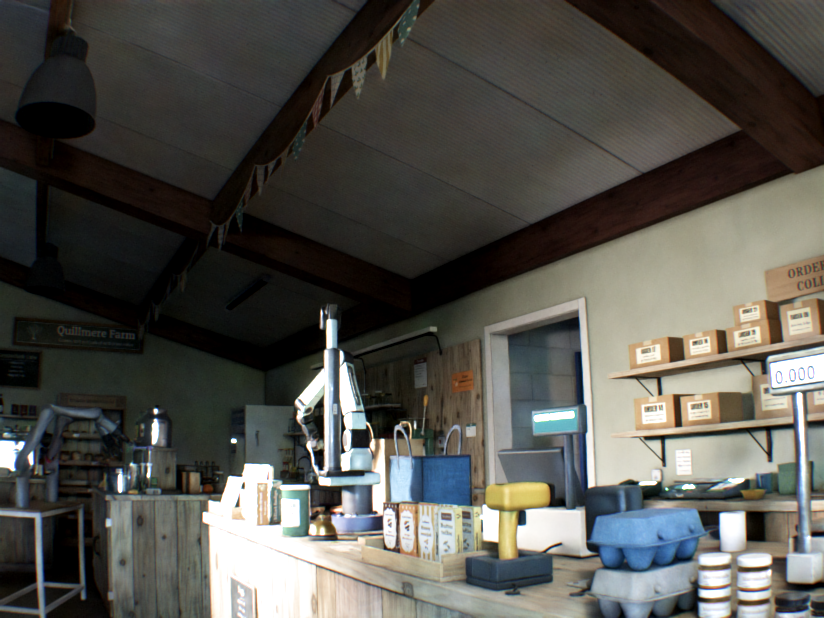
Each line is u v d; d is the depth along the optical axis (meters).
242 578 2.371
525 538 1.598
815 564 0.886
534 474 1.658
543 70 3.243
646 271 3.914
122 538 4.191
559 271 4.591
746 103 2.698
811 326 2.728
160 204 5.221
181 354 9.421
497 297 5.183
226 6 3.198
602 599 0.886
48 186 5.345
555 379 5.878
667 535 0.870
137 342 9.125
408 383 6.213
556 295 4.599
